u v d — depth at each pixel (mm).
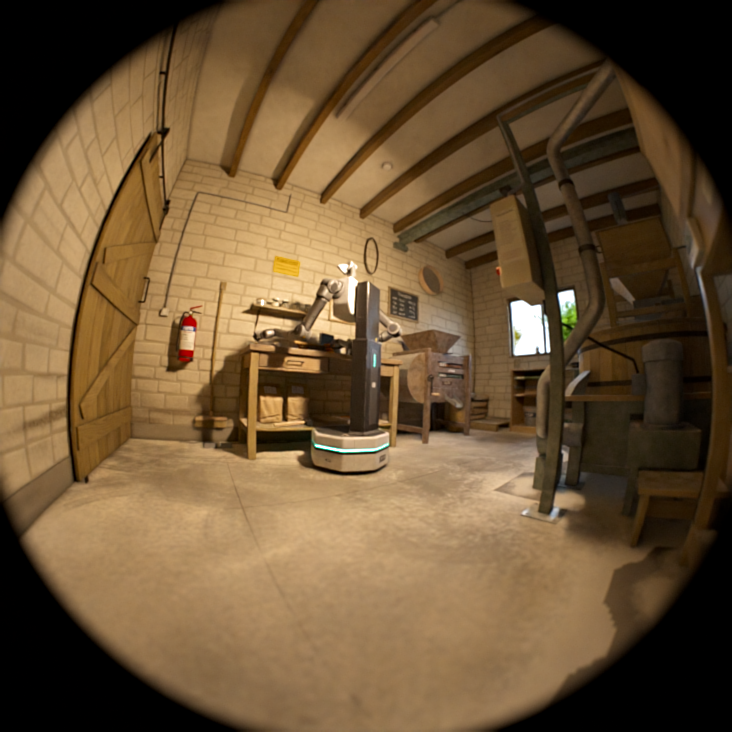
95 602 222
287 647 329
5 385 294
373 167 2407
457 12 603
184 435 1969
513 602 442
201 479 1226
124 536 531
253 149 2022
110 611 227
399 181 2523
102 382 1076
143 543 543
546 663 212
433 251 4009
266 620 402
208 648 265
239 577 543
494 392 4052
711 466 278
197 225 2082
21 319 365
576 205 867
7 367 306
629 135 940
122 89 382
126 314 1415
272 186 2536
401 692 225
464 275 4458
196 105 1295
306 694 210
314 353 2075
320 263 2860
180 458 1497
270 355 1907
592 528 688
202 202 2096
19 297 336
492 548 732
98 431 988
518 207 993
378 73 1204
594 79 406
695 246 291
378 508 1135
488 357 4204
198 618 342
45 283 478
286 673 256
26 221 271
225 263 2260
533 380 3452
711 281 308
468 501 1178
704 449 538
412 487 1418
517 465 1722
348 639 375
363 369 1756
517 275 1006
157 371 1875
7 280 258
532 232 1058
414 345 3189
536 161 1904
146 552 507
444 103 1486
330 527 931
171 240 1941
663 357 669
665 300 994
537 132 1535
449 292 4149
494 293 4160
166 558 520
